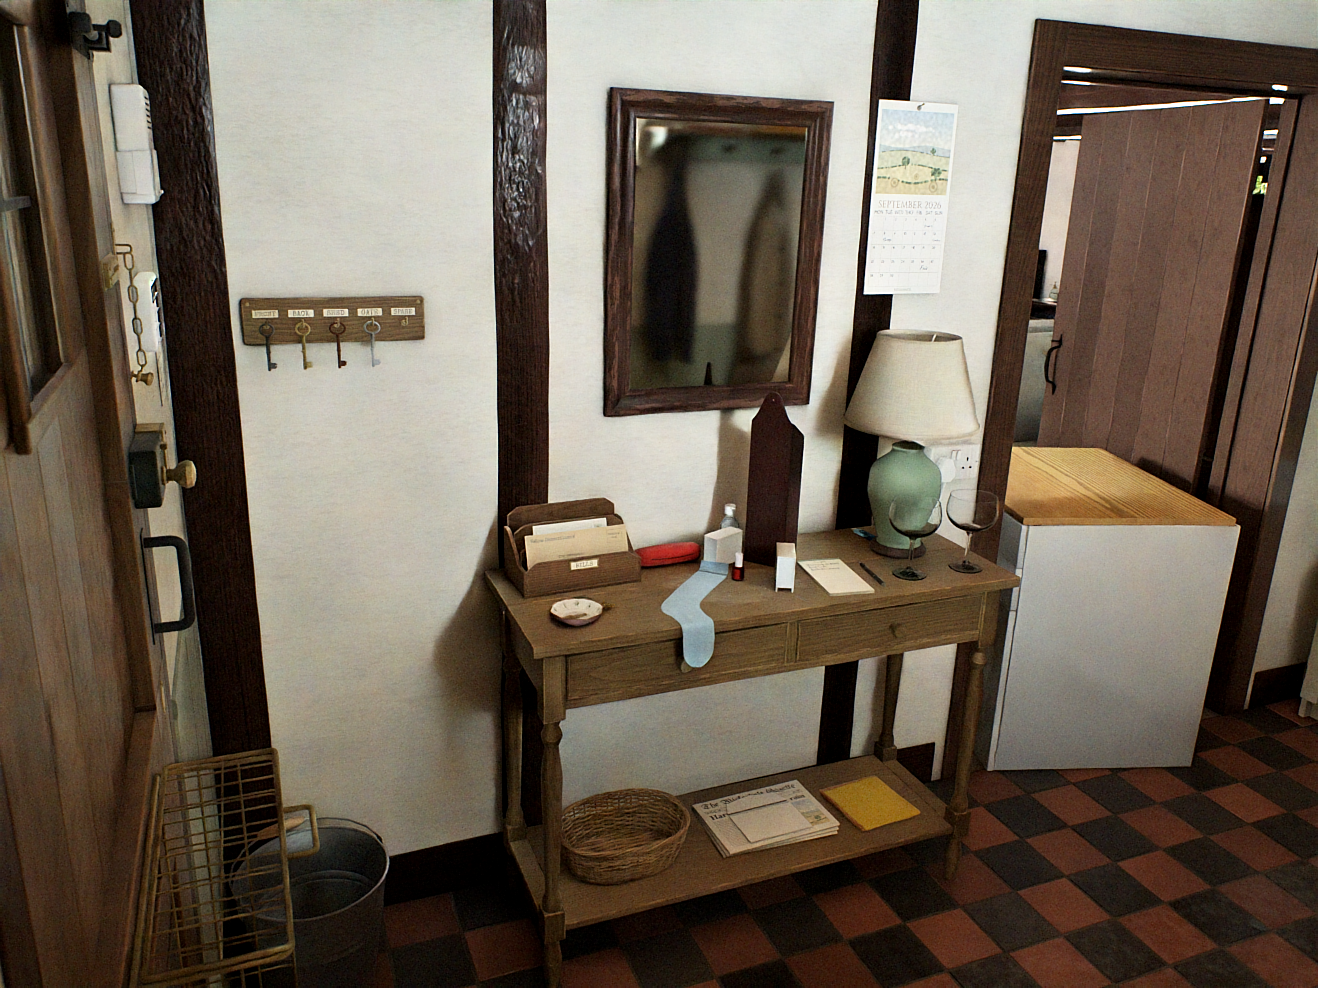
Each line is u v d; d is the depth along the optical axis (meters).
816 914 2.396
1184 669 2.960
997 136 2.421
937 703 2.870
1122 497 2.992
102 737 0.967
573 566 2.105
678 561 2.277
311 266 1.930
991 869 2.576
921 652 2.793
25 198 0.874
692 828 2.431
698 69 2.104
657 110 2.073
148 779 1.088
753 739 2.657
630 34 2.033
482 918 2.349
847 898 2.453
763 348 2.336
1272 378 3.094
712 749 2.615
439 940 2.278
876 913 2.406
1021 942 2.329
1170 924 2.401
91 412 1.080
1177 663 2.952
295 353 1.963
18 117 0.873
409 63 1.896
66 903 0.641
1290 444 3.105
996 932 2.357
